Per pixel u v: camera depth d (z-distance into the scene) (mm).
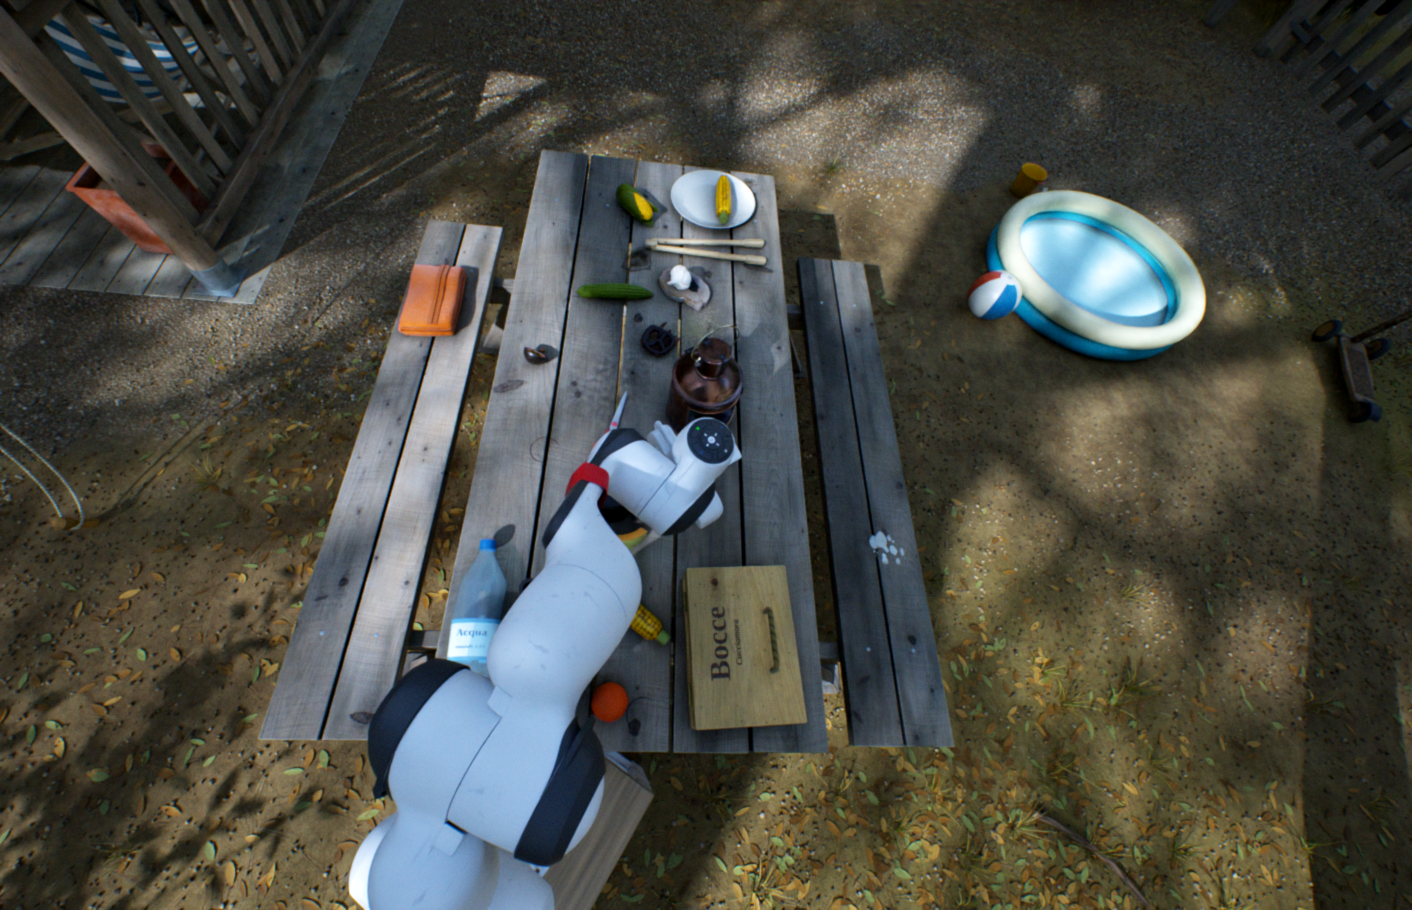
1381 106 3356
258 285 2133
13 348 1894
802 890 1447
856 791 1569
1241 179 3292
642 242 1445
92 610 1559
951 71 3477
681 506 719
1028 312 2456
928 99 3297
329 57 2833
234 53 2148
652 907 1396
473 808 420
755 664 905
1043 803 1610
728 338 1329
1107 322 2317
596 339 1283
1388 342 2571
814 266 1906
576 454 1141
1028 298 2428
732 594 954
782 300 1407
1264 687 1850
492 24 3135
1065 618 1882
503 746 435
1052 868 1535
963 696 1724
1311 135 3637
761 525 1115
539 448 1137
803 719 874
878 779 1589
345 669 1176
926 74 3425
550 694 445
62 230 2147
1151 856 1576
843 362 1723
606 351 1270
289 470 1810
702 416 1178
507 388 1195
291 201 2351
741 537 1133
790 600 1051
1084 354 2446
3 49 1346
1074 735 1708
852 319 1811
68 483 1564
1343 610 2017
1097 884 1529
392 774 438
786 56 3340
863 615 1359
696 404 1054
